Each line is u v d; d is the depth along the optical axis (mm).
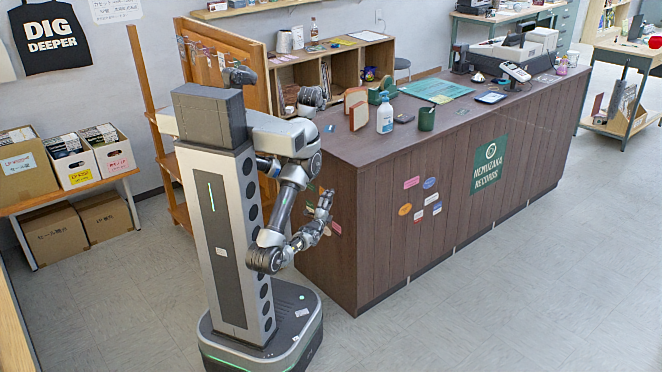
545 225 3108
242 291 1845
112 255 2951
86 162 2759
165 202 3465
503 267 2766
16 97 2752
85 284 2730
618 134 3966
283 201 1655
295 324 2091
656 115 4263
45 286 2724
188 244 3028
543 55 2904
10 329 1689
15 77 2665
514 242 2963
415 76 4883
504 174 2861
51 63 2749
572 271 2722
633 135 4230
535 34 2895
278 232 1623
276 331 2050
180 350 2307
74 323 2475
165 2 3075
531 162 3036
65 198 2790
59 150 2868
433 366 2192
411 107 2520
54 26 2689
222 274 1841
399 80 4752
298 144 1564
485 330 2367
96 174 2822
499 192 2910
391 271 2468
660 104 4833
